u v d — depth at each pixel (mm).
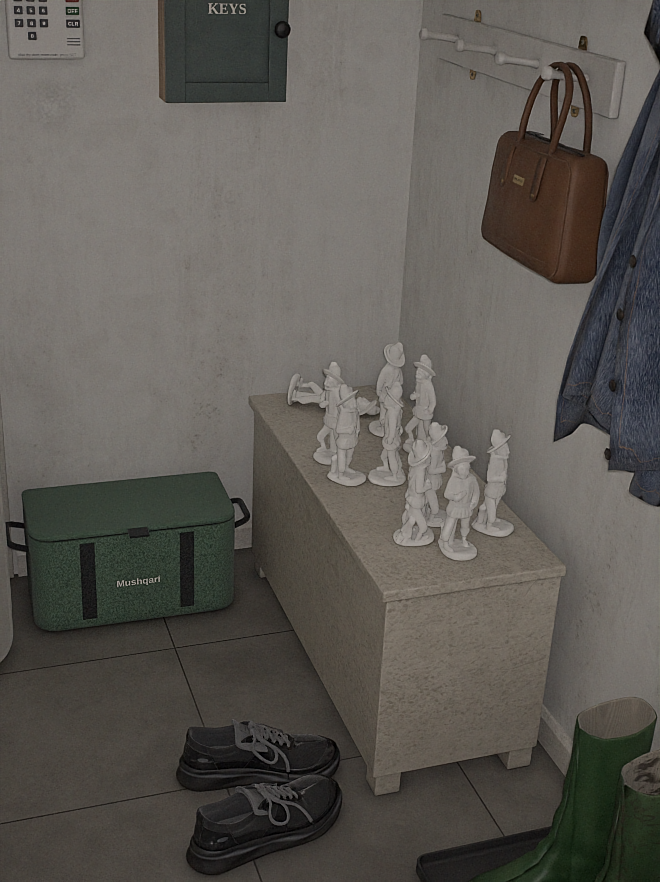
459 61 2445
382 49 2649
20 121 2468
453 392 2679
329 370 2411
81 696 2475
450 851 2090
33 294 2625
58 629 2668
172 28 2414
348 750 2358
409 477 2142
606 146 1993
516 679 2226
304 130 2668
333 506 2303
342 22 2596
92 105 2500
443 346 2707
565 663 2301
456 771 2315
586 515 2172
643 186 1671
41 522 2622
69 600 2646
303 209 2744
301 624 2580
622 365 1703
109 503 2715
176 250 2688
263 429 2727
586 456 2152
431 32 2418
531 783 2294
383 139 2736
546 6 2135
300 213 2746
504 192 2082
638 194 1651
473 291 2531
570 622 2267
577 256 1956
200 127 2591
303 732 2401
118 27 2453
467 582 2079
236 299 2783
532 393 2324
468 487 2104
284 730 2405
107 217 2607
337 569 2300
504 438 2161
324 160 2712
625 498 2041
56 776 2253
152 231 2652
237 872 2055
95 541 2604
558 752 2333
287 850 2107
